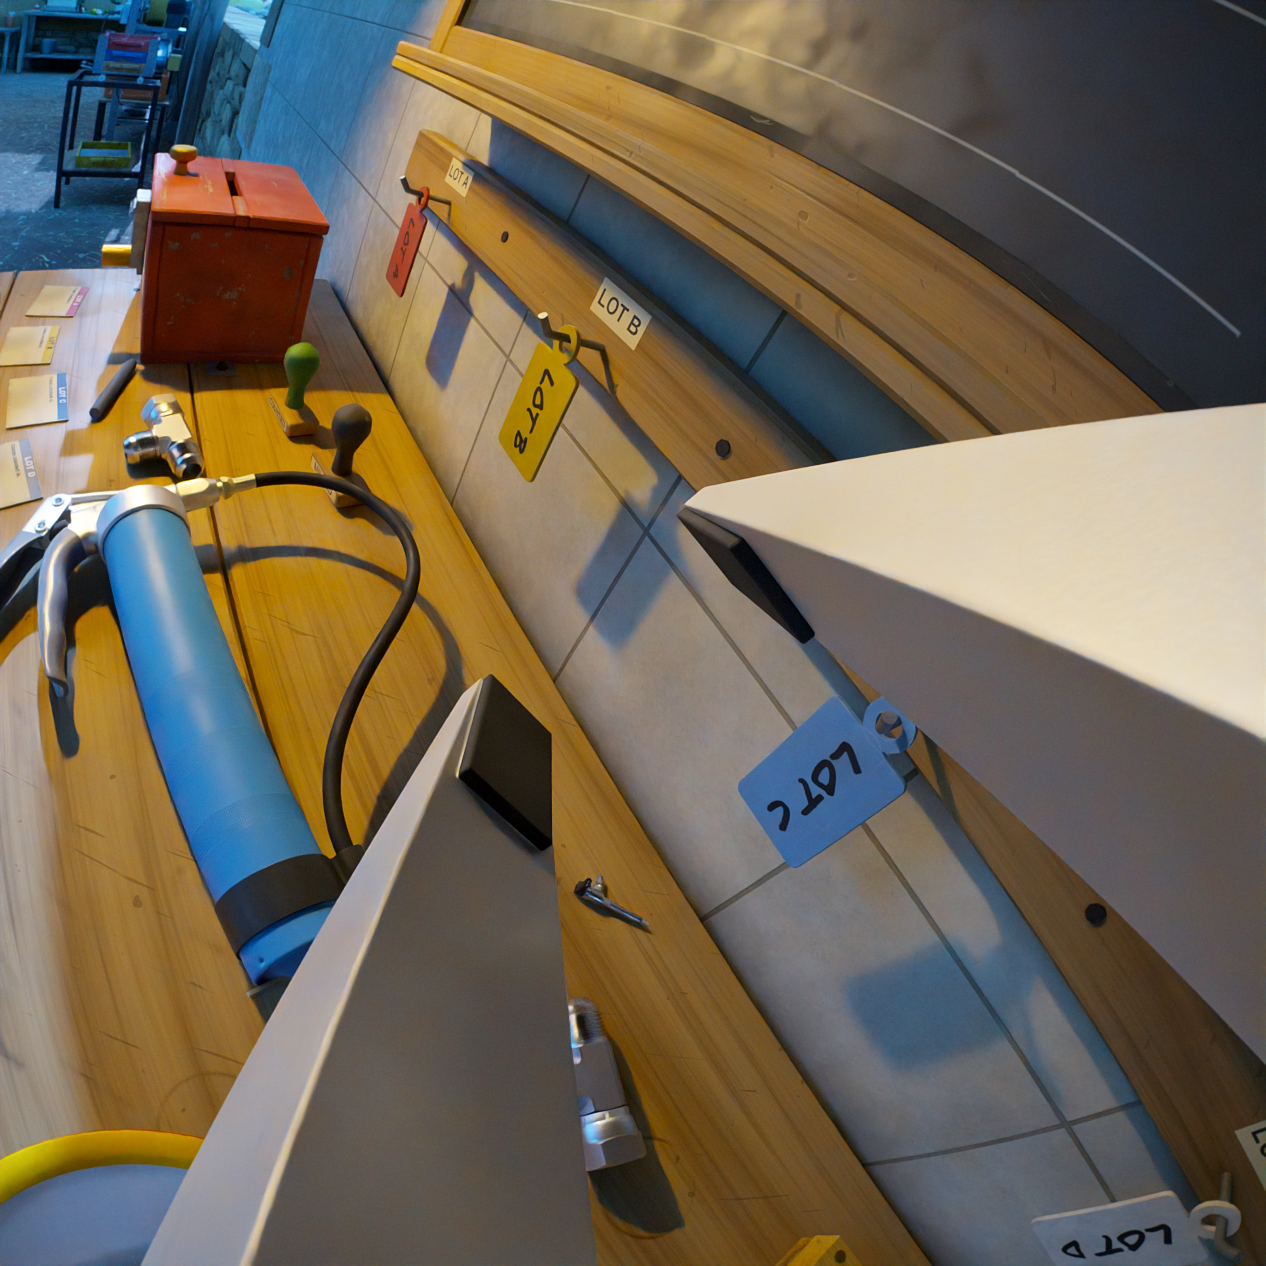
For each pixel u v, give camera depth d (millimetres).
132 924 240
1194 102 120
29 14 3224
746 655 344
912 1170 290
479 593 494
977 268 193
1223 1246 111
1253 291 128
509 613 494
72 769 268
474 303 495
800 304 182
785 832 277
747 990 376
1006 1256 239
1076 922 203
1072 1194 214
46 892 225
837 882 317
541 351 356
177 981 235
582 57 325
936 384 158
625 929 363
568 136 247
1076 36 140
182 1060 214
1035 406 189
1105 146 149
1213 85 113
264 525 437
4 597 290
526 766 89
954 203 197
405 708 397
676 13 266
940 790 245
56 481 366
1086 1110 214
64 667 297
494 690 99
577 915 356
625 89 296
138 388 464
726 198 193
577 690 461
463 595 484
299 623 399
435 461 578
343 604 426
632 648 411
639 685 411
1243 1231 129
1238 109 110
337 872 276
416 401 594
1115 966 190
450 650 444
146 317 455
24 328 437
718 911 386
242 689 301
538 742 100
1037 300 185
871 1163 312
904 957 290
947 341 152
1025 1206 234
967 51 172
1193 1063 162
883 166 214
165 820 280
